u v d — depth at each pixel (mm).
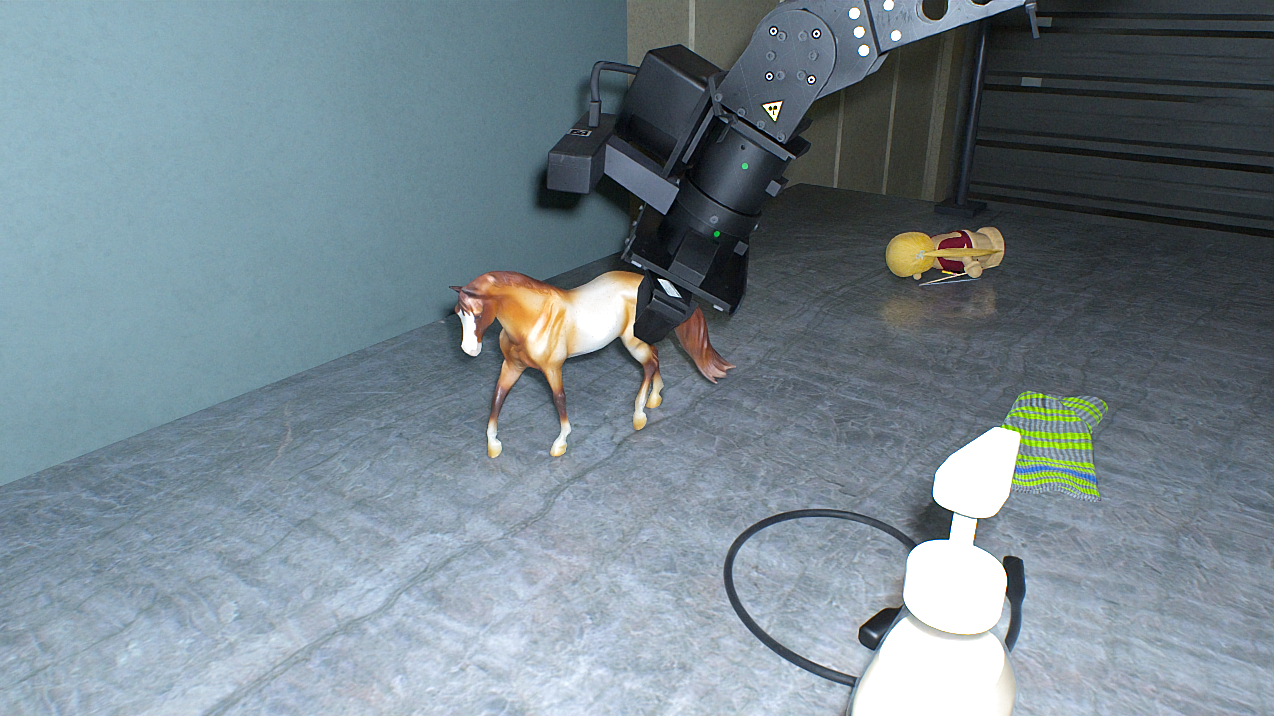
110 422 745
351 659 463
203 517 588
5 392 676
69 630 487
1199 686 440
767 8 1619
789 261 1097
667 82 575
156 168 726
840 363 808
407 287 969
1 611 502
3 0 617
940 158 2490
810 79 532
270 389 770
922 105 2369
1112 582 515
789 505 593
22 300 671
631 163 606
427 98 930
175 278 760
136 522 583
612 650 468
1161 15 2126
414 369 806
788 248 1149
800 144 578
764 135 574
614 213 1235
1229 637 472
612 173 611
